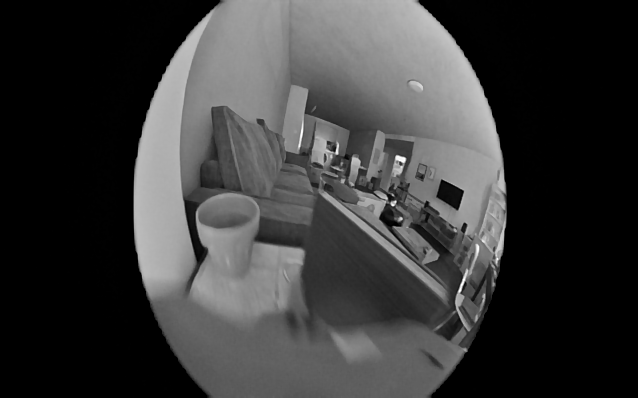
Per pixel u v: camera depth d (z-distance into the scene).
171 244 0.140
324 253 0.169
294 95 3.856
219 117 0.390
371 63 1.725
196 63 0.213
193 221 0.362
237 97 0.683
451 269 1.649
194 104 0.305
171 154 0.125
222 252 0.173
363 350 0.050
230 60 0.438
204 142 0.456
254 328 0.055
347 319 0.135
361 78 2.345
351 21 0.991
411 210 3.591
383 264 0.101
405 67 1.368
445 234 2.371
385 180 7.643
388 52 1.275
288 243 0.490
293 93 3.823
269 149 0.963
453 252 2.245
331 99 4.257
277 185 1.362
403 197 4.520
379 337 0.060
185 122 0.284
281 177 1.590
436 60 0.794
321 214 0.172
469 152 1.828
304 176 2.021
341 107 4.762
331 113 6.083
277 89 1.912
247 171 0.544
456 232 2.121
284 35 1.218
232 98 0.620
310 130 8.258
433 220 2.957
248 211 0.284
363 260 0.119
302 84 3.562
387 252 0.098
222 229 0.259
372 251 0.111
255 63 0.768
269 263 0.308
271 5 0.497
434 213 2.798
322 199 0.170
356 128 7.348
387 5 0.523
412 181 4.115
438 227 2.604
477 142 1.306
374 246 0.109
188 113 0.286
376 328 0.101
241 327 0.051
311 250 0.195
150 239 0.077
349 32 1.207
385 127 4.894
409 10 0.410
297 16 1.045
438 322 0.754
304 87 3.770
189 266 0.199
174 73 0.062
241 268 0.228
